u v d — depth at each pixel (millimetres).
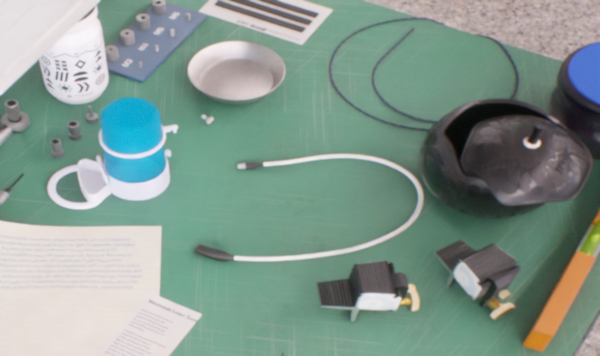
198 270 1247
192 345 1193
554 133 1177
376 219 1276
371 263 1161
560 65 1399
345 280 1189
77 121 1379
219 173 1324
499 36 2460
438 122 1227
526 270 1229
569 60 1261
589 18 2480
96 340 1200
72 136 1354
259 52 1401
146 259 1256
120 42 1445
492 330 1188
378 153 1331
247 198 1301
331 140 1345
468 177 1180
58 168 1338
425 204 1286
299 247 1259
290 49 1434
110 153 1230
